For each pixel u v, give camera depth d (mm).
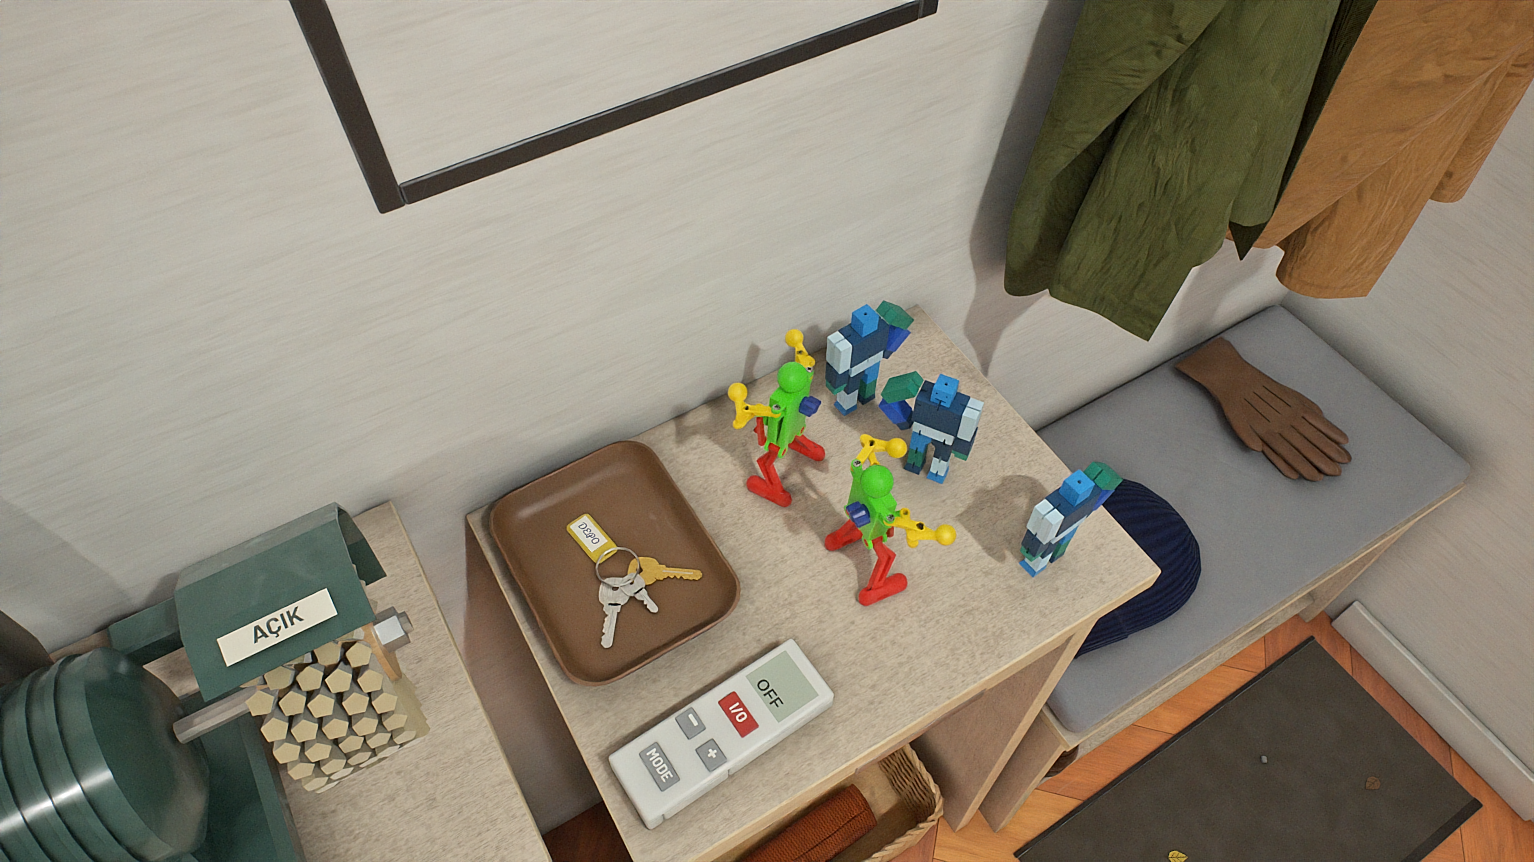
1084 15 685
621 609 739
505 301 649
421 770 617
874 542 712
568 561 762
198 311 538
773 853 1360
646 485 801
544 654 723
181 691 645
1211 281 1249
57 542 600
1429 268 1223
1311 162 904
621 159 615
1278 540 1188
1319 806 1454
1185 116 677
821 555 770
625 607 740
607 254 667
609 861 1414
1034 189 777
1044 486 806
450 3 488
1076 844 1423
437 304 621
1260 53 628
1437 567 1402
